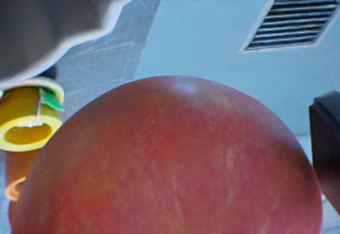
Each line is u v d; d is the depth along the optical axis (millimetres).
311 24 2222
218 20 2021
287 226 137
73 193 136
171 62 2165
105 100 153
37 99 463
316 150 158
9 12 311
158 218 130
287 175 139
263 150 138
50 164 147
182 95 148
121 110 144
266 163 137
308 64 2470
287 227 137
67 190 138
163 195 131
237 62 2296
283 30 2222
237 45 2191
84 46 459
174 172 132
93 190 134
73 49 459
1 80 303
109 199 132
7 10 312
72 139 146
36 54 300
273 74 2460
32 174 154
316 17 2197
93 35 291
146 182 131
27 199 150
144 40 474
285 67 2437
